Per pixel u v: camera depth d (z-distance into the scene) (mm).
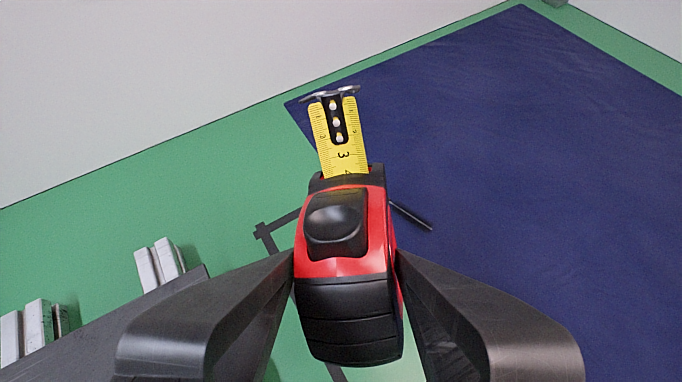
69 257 415
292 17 473
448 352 102
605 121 506
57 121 412
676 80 551
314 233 122
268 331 109
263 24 458
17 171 432
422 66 592
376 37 585
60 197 465
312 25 499
